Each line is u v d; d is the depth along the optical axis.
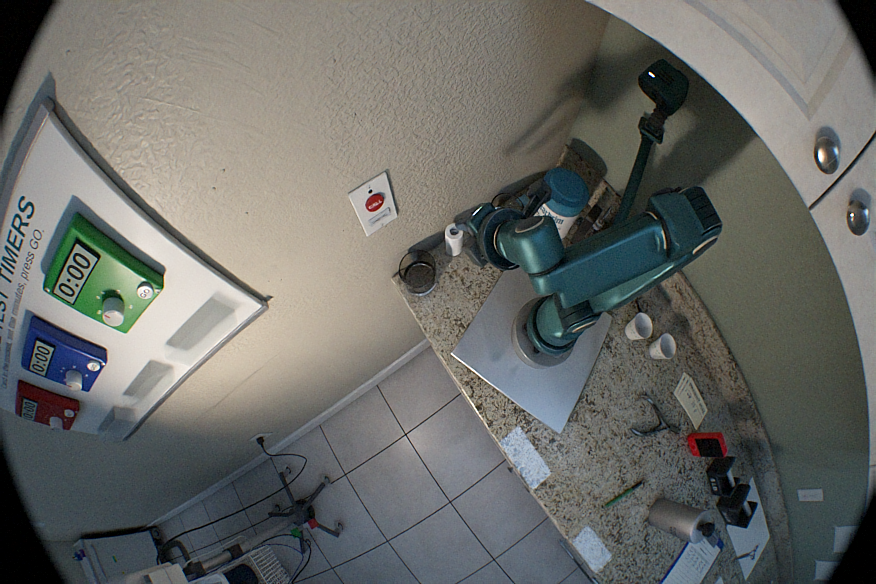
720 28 0.097
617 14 0.183
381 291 0.713
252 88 0.194
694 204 0.201
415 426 1.359
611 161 0.618
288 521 0.919
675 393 0.536
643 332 0.579
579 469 0.496
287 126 0.255
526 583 0.985
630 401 0.544
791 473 0.238
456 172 0.533
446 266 0.685
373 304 0.739
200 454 0.669
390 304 0.811
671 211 0.207
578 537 0.432
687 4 0.110
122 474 0.349
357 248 0.517
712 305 0.500
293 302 0.500
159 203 0.190
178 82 0.131
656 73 0.307
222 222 0.276
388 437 1.337
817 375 0.193
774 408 0.334
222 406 0.572
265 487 1.188
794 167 0.094
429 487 1.235
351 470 1.264
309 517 1.063
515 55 0.366
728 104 0.264
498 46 0.335
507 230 0.279
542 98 0.498
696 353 0.571
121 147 0.117
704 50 0.127
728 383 0.484
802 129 0.069
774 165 0.225
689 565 0.326
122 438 0.302
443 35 0.279
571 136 0.693
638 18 0.166
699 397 0.518
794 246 0.232
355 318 0.731
